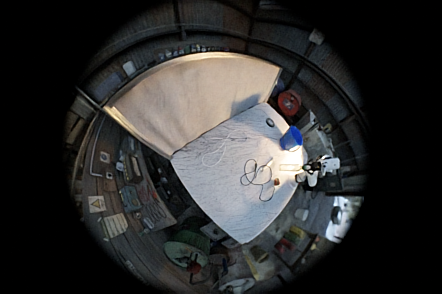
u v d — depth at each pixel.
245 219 0.579
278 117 1.101
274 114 1.117
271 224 1.058
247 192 0.697
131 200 0.438
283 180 0.729
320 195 1.086
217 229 0.743
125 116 0.213
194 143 0.866
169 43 0.514
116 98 0.109
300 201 1.191
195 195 0.675
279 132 0.980
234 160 0.815
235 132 0.933
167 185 1.260
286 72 1.122
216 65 0.330
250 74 0.521
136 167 0.675
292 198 1.276
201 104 0.555
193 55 0.191
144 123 0.347
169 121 0.492
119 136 0.862
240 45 1.131
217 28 0.517
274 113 1.128
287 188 0.686
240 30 0.621
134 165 0.652
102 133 0.403
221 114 0.844
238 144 0.880
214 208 0.633
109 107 0.099
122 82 0.354
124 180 0.634
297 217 0.913
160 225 0.496
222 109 0.781
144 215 0.504
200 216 1.215
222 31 0.573
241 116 1.030
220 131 0.929
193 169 0.767
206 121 0.768
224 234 0.703
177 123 0.554
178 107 0.449
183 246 0.377
